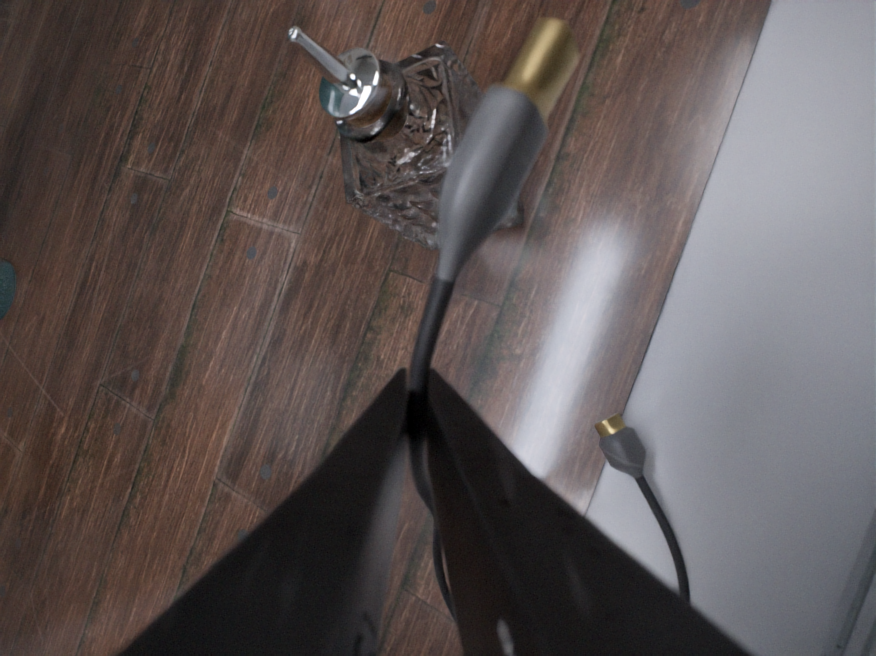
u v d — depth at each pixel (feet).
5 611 1.362
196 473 1.121
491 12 0.952
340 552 0.193
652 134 0.795
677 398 0.738
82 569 1.246
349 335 0.993
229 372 1.118
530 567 0.188
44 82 1.658
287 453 1.020
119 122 1.435
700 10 0.789
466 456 0.257
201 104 1.287
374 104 0.617
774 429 0.682
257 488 1.041
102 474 1.260
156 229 1.297
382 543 0.257
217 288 1.170
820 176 0.698
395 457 0.276
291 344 1.053
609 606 0.173
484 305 0.879
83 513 1.272
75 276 1.426
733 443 0.701
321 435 0.990
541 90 0.282
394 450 0.267
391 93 0.639
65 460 1.333
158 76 1.384
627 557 0.194
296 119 1.134
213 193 1.221
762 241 0.718
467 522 0.240
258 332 1.097
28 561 1.346
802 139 0.713
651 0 0.824
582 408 0.786
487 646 0.222
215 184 1.222
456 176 0.277
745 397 0.702
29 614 1.315
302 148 1.114
